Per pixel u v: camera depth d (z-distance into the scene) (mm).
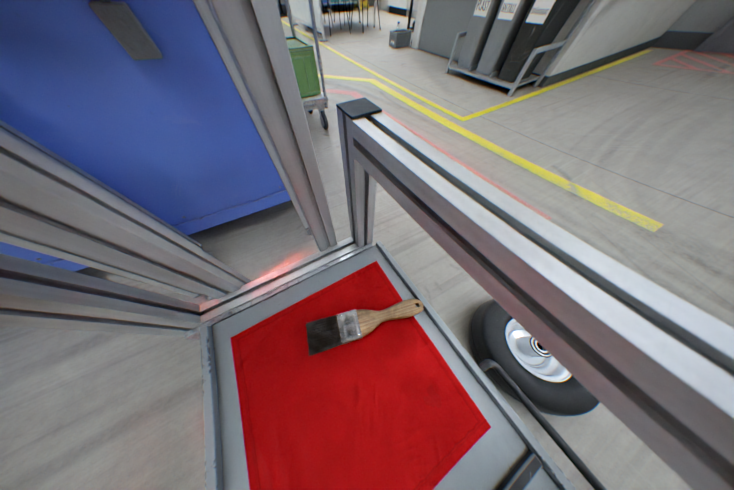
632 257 831
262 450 235
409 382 271
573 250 98
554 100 1753
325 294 344
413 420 249
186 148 575
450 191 125
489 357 531
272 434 242
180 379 591
